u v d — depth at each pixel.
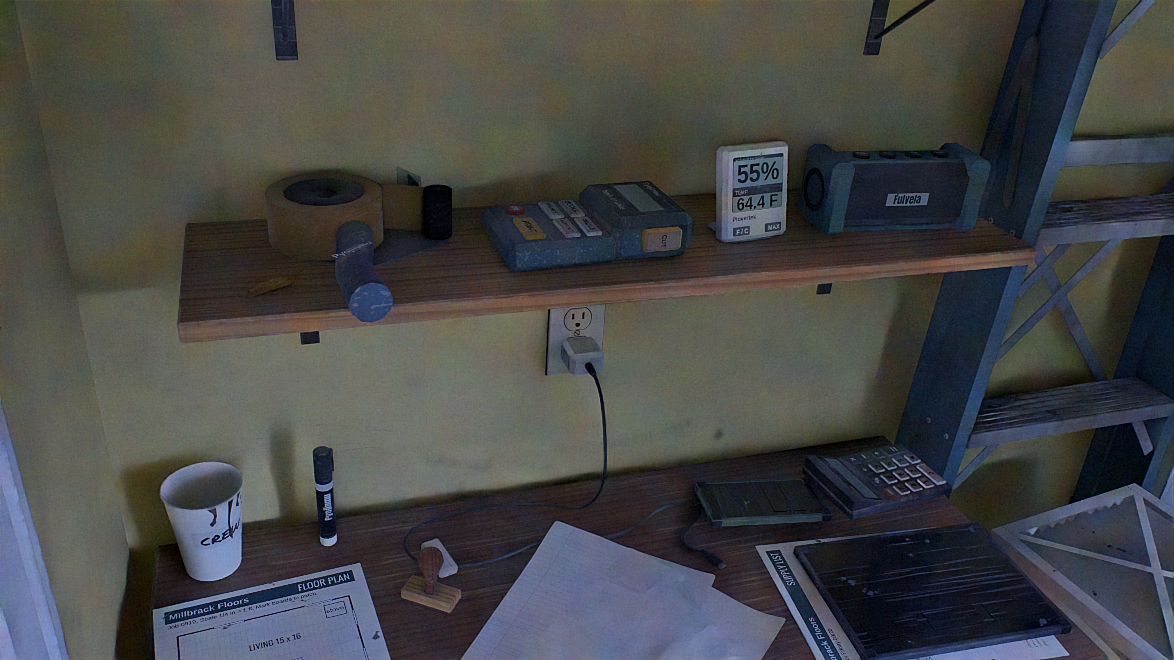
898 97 1.162
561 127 1.042
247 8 0.888
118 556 1.046
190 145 0.929
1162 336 1.423
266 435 1.103
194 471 1.056
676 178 1.117
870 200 1.034
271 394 1.081
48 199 0.880
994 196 1.204
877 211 1.043
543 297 0.878
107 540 0.995
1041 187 1.137
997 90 1.204
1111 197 1.355
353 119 0.967
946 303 1.300
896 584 1.101
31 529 0.623
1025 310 1.406
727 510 1.197
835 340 1.315
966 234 1.074
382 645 0.986
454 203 1.043
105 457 1.029
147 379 1.026
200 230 0.946
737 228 0.992
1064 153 1.124
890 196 1.037
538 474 1.258
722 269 0.947
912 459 1.314
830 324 1.298
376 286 0.770
